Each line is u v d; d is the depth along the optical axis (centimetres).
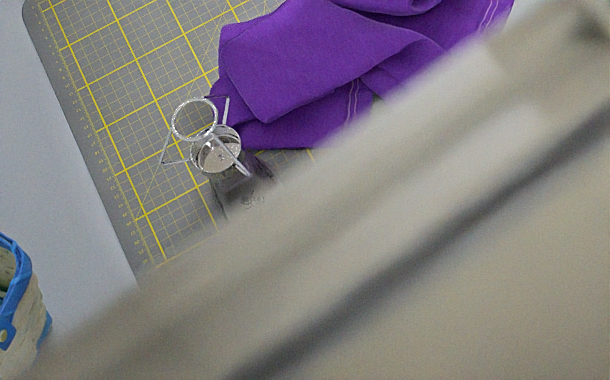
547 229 20.7
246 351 19.5
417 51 124.1
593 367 27.6
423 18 128.3
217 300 20.3
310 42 124.5
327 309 19.9
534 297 22.4
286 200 20.4
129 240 121.9
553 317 23.7
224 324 19.6
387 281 20.9
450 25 127.5
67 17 134.2
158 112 127.7
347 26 124.8
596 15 21.0
